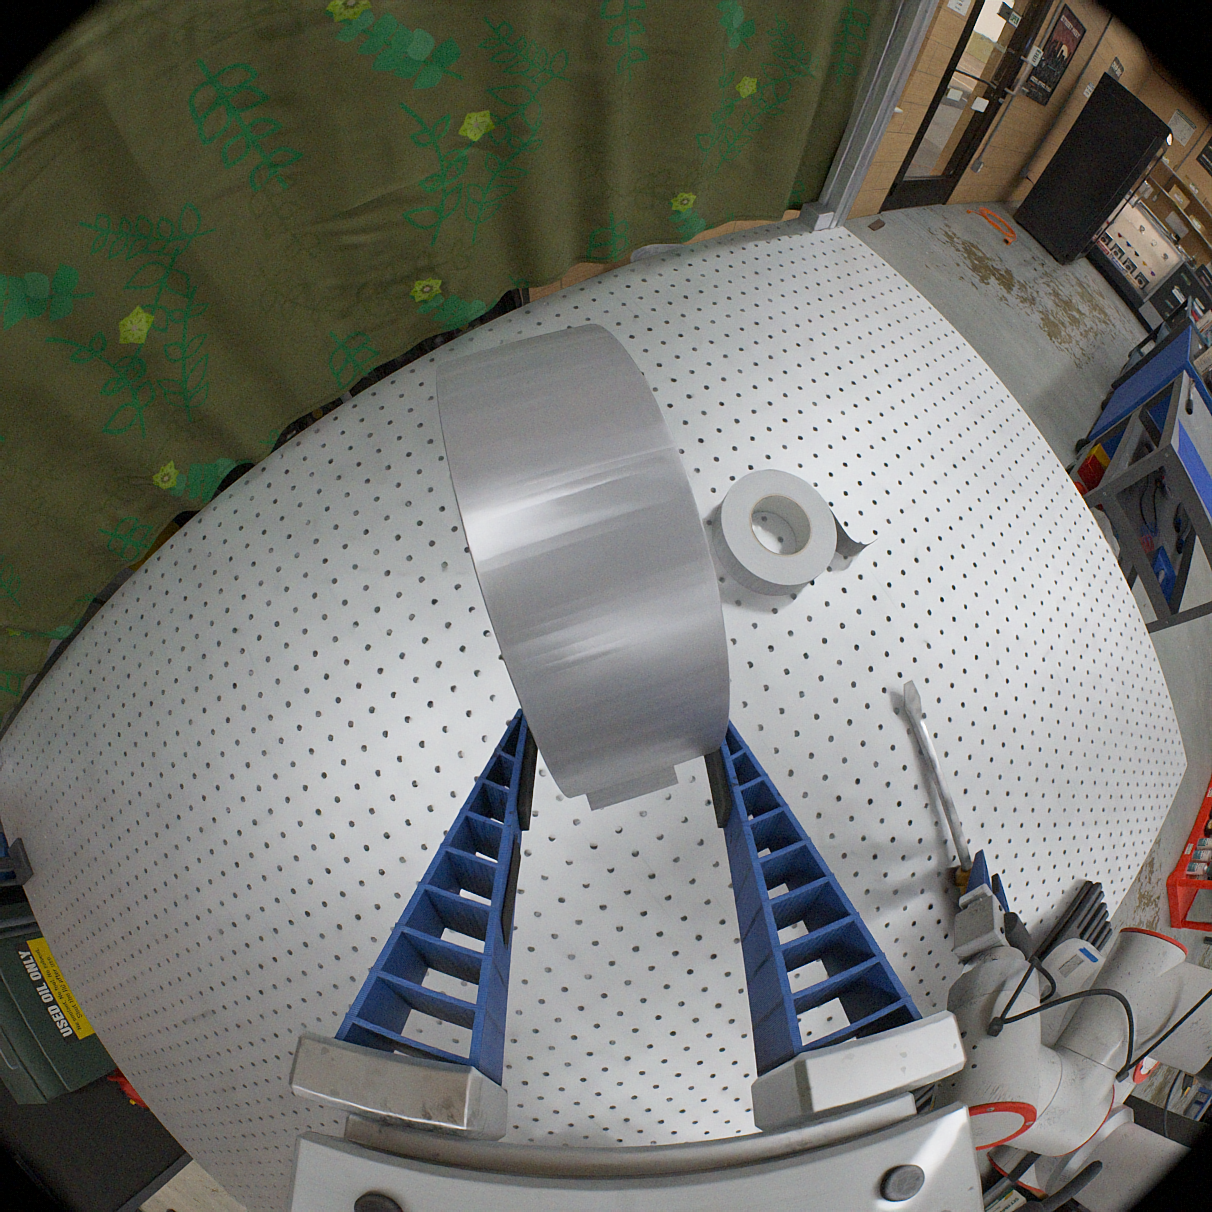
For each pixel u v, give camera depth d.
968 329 1.744
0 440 0.208
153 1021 0.329
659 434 0.080
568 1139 0.339
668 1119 0.348
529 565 0.078
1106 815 0.418
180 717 0.425
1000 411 0.541
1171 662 1.416
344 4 0.122
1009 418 0.540
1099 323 1.966
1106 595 0.487
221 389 0.383
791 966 0.081
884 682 0.453
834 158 0.494
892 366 0.543
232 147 0.193
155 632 0.443
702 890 0.409
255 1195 0.256
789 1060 0.056
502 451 0.079
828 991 0.068
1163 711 0.450
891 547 0.485
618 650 0.083
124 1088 0.662
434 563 0.467
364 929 0.390
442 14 0.175
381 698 0.439
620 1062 0.366
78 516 0.344
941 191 1.898
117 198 0.151
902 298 0.580
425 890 0.083
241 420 0.428
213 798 0.409
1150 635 1.441
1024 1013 0.175
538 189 0.403
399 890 0.401
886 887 0.408
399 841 0.411
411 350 0.805
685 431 0.505
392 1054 0.052
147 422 0.347
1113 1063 0.109
